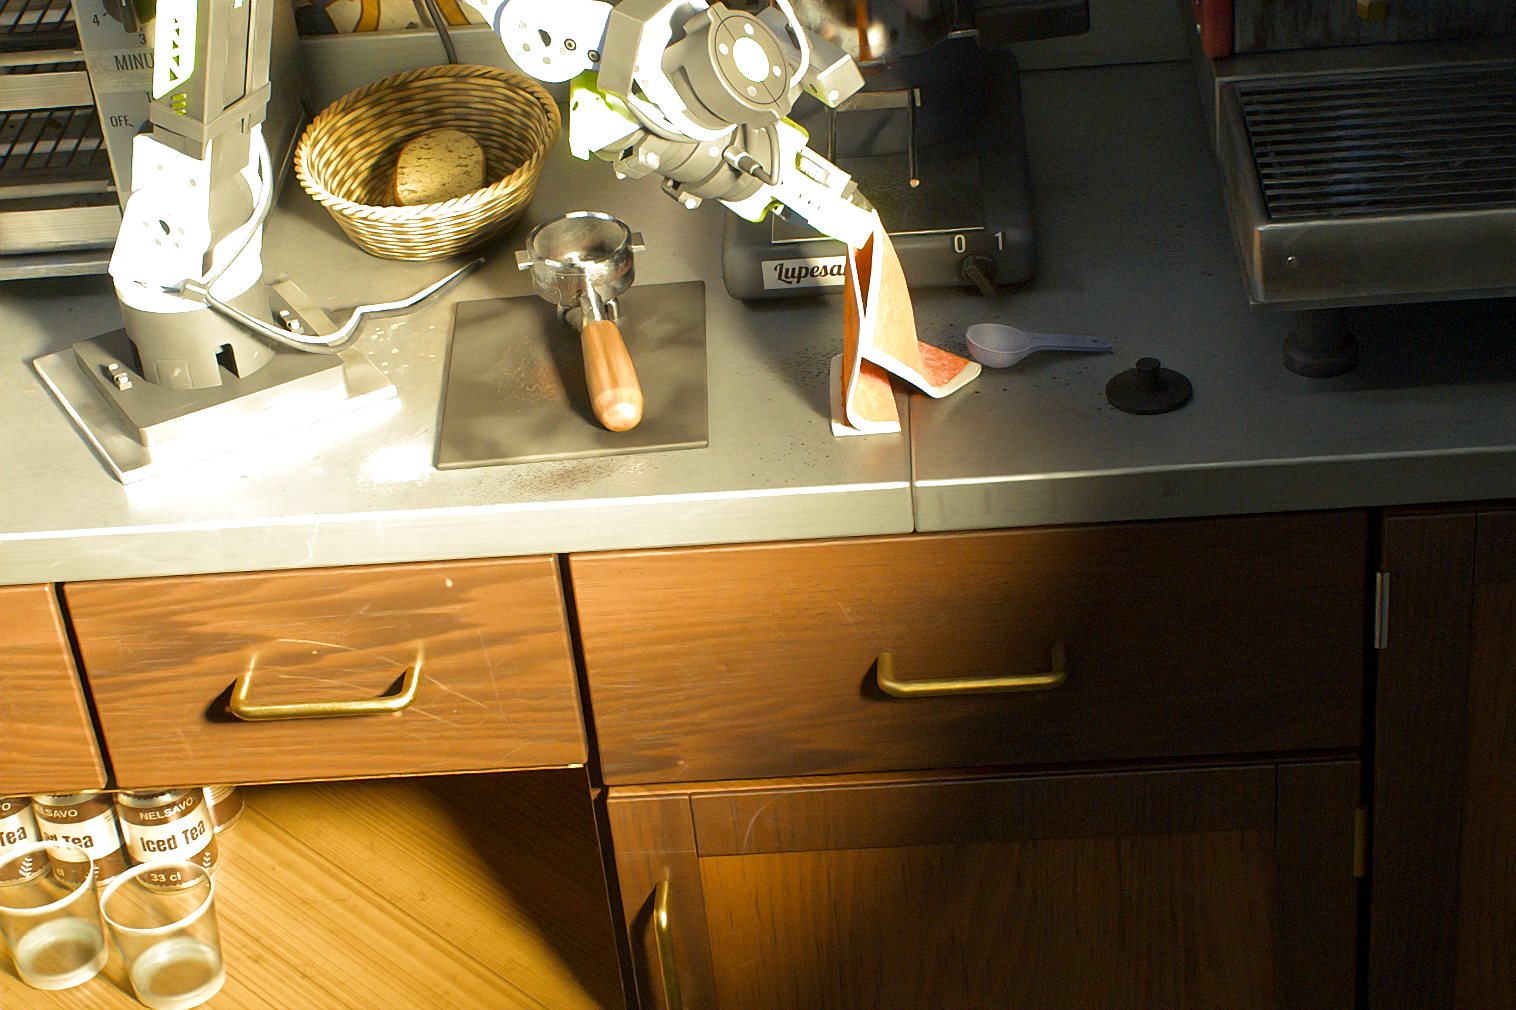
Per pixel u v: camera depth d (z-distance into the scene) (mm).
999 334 1950
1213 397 1884
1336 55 1983
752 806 1991
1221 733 1946
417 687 1916
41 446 1960
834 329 2000
